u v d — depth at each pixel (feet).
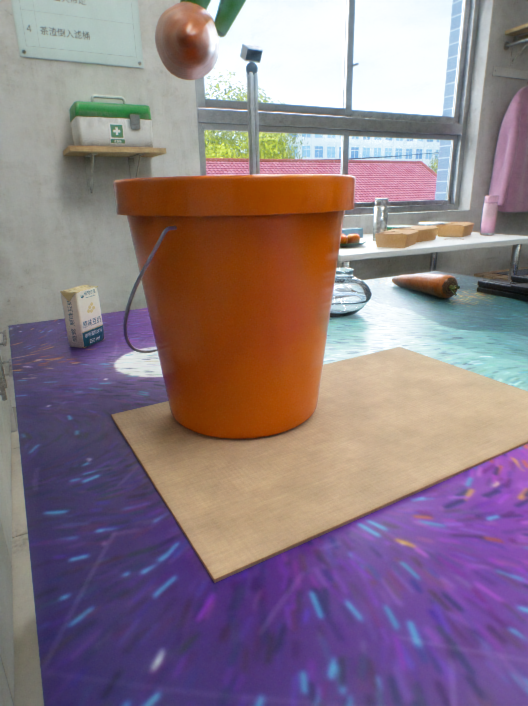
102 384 2.311
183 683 0.892
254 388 1.641
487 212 7.998
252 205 1.353
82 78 6.141
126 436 1.784
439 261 9.965
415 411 1.938
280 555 1.201
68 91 6.110
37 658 3.480
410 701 0.853
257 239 1.426
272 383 1.653
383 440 1.719
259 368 1.612
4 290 6.402
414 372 2.350
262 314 1.532
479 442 1.692
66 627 1.013
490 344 2.783
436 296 3.983
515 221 10.706
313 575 1.137
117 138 5.900
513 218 10.648
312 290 1.597
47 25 5.805
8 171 6.051
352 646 0.958
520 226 10.830
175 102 6.735
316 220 1.495
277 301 1.530
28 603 3.952
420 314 3.480
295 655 0.942
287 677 0.899
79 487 1.498
